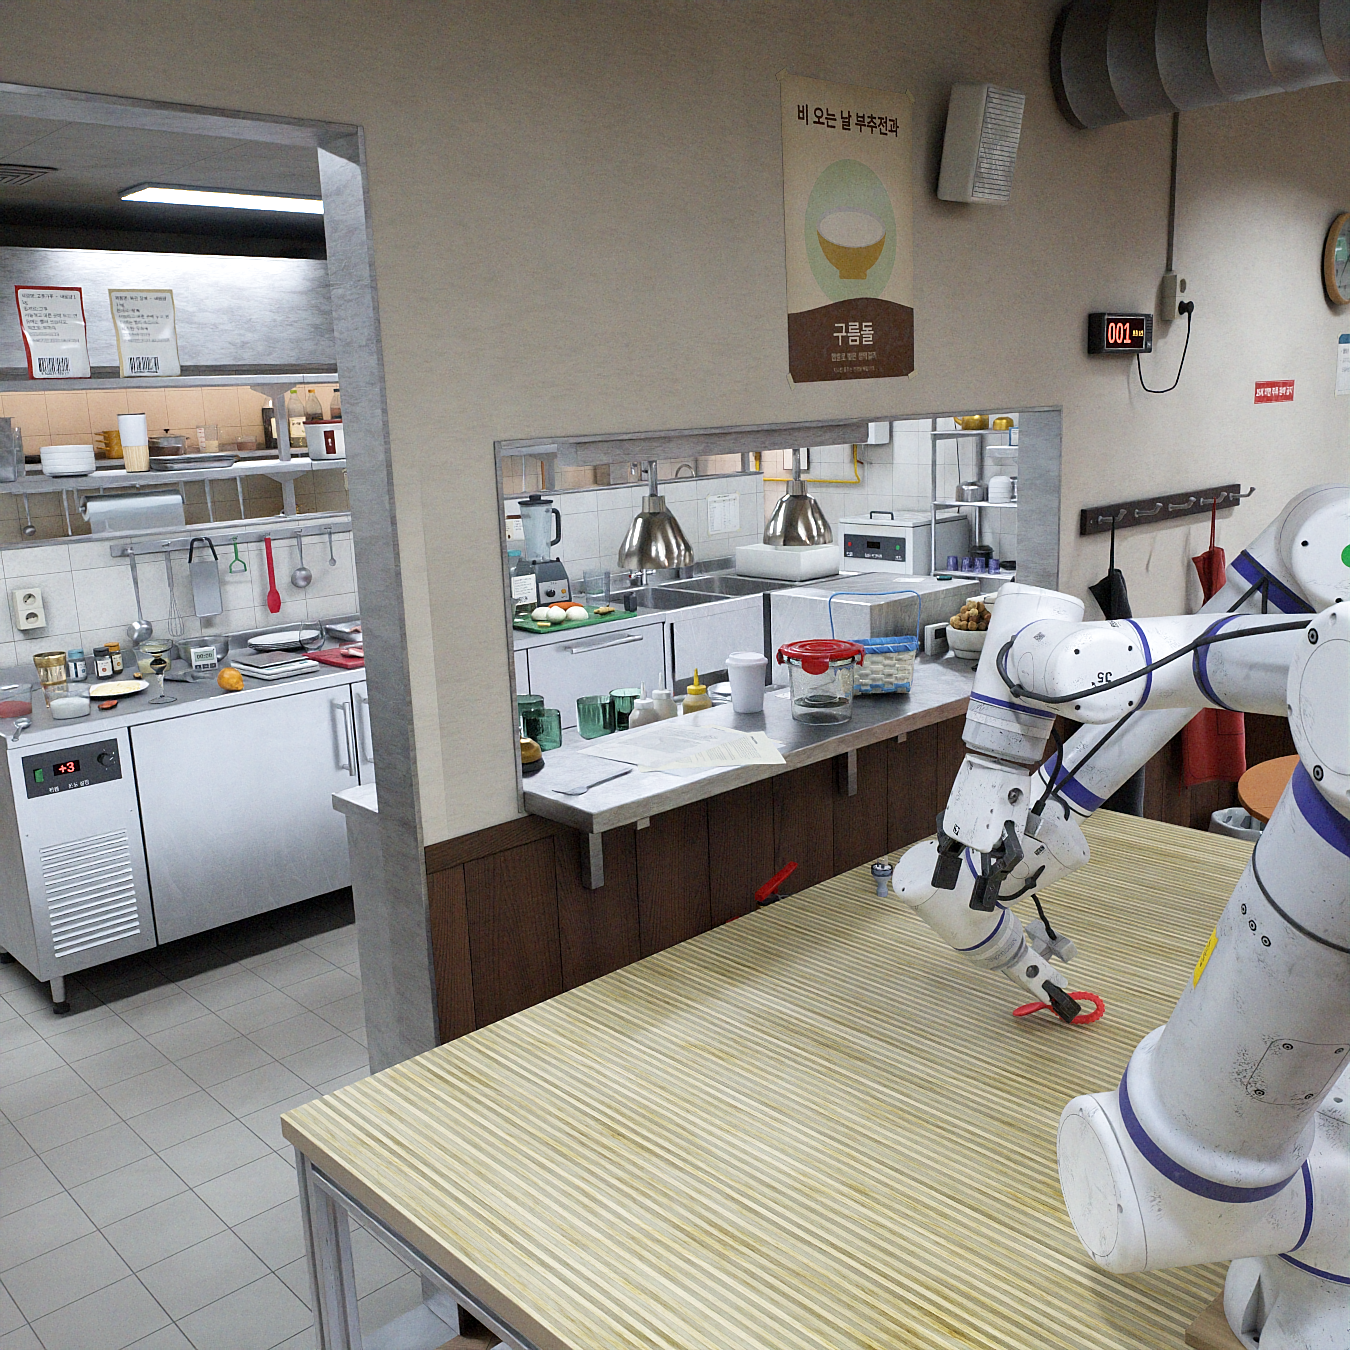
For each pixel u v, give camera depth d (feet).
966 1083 5.900
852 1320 4.431
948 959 7.175
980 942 5.973
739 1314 4.480
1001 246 10.201
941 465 26.039
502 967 7.737
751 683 9.214
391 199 6.584
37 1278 8.533
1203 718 13.175
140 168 16.186
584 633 15.666
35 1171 9.745
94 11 5.529
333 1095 6.005
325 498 24.723
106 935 12.266
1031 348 10.671
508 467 27.498
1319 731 2.738
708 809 8.773
